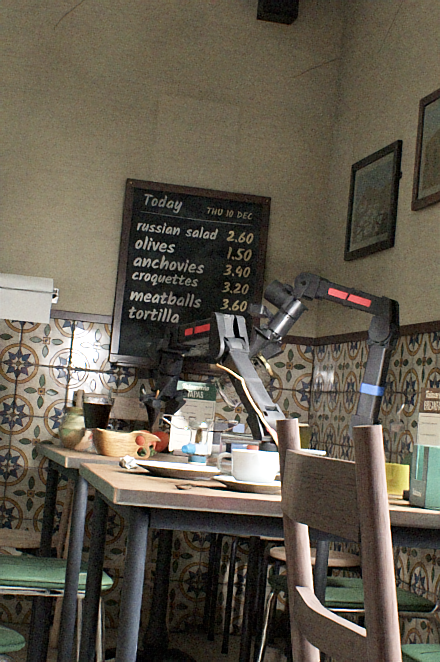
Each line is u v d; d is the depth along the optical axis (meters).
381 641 1.094
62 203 4.888
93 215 4.913
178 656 4.020
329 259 5.017
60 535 4.730
